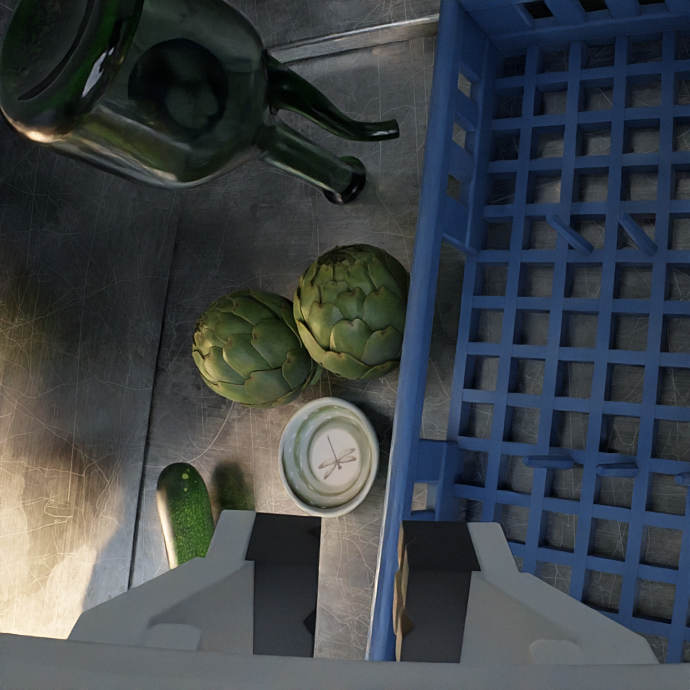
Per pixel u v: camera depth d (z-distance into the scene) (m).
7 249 0.627
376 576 0.501
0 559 0.632
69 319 0.684
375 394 0.637
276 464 0.680
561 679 0.065
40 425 0.663
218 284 0.747
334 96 0.704
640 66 0.538
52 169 0.658
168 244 0.779
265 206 0.729
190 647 0.078
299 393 0.634
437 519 0.550
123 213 0.728
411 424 0.506
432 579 0.100
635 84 0.554
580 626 0.086
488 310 0.589
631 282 0.538
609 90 0.565
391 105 0.669
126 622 0.081
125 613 0.083
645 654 0.080
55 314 0.671
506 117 0.608
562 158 0.562
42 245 0.655
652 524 0.493
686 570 0.476
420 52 0.661
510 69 0.612
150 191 0.755
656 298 0.512
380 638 0.493
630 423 0.525
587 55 0.578
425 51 0.658
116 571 0.741
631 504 0.517
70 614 0.695
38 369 0.659
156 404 0.769
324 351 0.572
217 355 0.599
